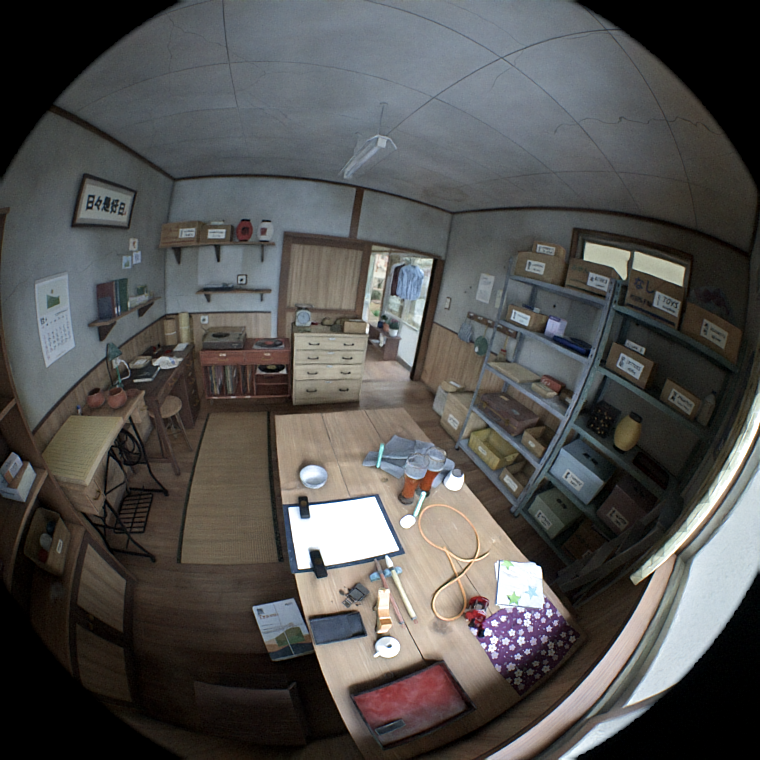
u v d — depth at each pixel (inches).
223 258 87.60
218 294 93.22
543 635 15.96
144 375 53.79
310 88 25.94
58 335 24.00
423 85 23.78
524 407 80.10
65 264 22.00
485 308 99.96
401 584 24.18
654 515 26.15
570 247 60.04
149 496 49.47
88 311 34.46
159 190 54.76
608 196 36.94
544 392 62.63
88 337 35.73
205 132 35.42
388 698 11.07
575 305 62.47
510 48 9.49
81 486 19.14
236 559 43.94
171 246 68.23
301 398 107.29
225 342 87.32
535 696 8.15
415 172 68.81
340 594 22.13
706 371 25.24
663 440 36.68
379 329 179.20
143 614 21.90
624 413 48.79
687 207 16.64
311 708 17.53
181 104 20.08
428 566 26.69
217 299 93.93
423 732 6.86
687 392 25.76
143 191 44.84
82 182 16.26
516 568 25.78
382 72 21.33
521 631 17.24
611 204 39.71
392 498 36.80
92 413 32.84
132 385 49.64
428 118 34.87
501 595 22.27
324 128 43.19
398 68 19.88
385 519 32.93
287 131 43.61
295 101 30.09
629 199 31.81
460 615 20.21
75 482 18.63
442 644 17.09
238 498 59.78
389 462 43.10
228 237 76.78
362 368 111.37
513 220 79.52
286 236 92.11
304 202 89.18
